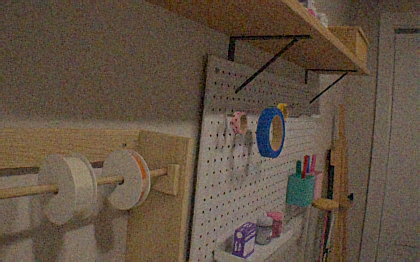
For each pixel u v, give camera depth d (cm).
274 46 82.5
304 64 109.8
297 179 102.0
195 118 65.6
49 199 32.7
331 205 114.6
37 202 38.1
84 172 32.7
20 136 35.3
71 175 31.0
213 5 52.2
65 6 41.2
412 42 175.3
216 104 67.6
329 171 155.9
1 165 33.4
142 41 53.1
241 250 67.1
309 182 100.5
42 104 38.9
